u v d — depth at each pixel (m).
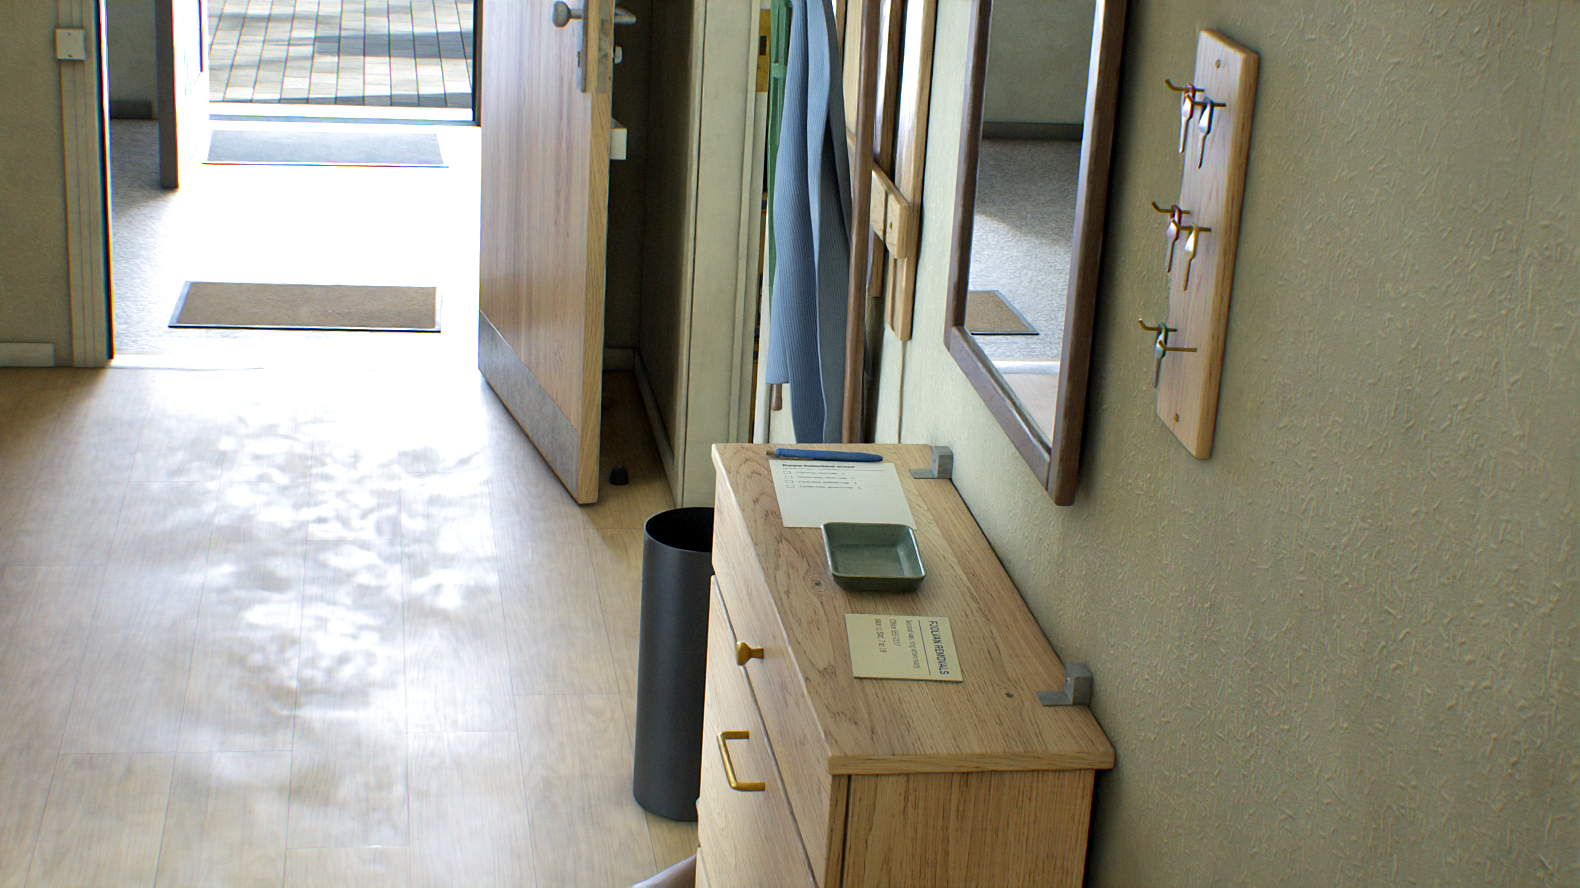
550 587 4.935
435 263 7.080
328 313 6.548
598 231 5.149
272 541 5.073
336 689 4.444
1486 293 1.500
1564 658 1.401
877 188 3.138
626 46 5.989
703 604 3.926
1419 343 1.595
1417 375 1.598
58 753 4.152
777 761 2.508
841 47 3.533
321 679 4.479
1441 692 1.562
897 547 2.658
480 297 6.094
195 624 4.669
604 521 5.286
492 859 3.905
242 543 5.054
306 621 4.712
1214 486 1.983
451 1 11.076
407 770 4.169
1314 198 1.773
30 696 4.345
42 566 4.883
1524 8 1.451
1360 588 1.690
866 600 2.529
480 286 6.086
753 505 2.762
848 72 3.414
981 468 2.741
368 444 5.645
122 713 4.305
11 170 5.855
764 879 2.588
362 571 4.954
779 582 2.559
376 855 3.895
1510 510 1.468
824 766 2.246
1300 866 1.799
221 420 5.737
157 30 7.494
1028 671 2.389
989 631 2.473
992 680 2.365
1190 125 1.999
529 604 4.850
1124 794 2.219
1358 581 1.694
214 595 4.801
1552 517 1.415
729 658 2.843
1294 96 1.812
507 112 5.715
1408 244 1.613
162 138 7.607
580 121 5.132
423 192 7.835
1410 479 1.609
